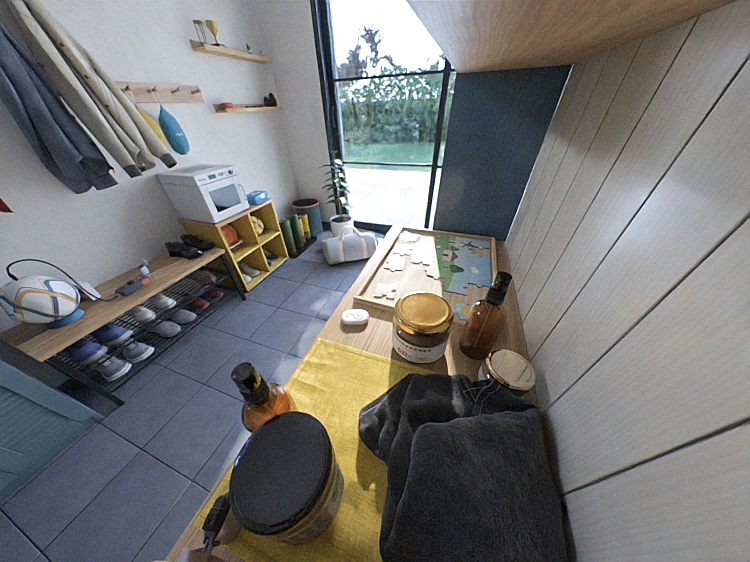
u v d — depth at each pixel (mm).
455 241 735
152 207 1478
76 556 803
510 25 209
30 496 936
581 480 231
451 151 644
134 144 1135
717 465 133
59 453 1053
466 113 584
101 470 997
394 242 741
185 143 1490
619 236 249
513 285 562
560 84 501
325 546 238
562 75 492
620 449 196
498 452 257
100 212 1265
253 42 1896
